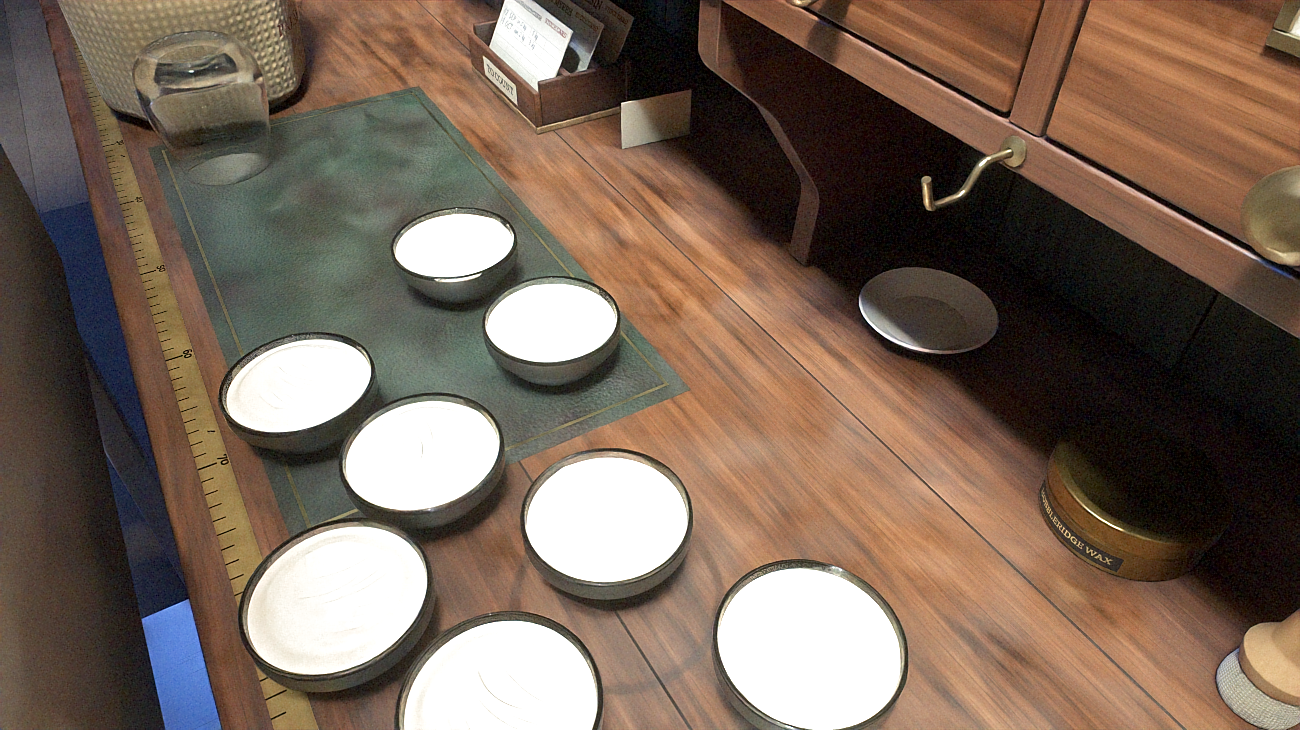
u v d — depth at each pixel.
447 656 0.363
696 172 0.710
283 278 0.603
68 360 0.689
